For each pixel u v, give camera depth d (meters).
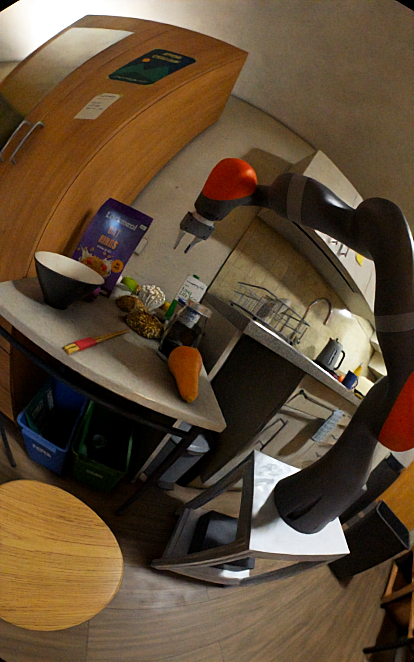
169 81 0.173
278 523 0.256
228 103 0.592
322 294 1.196
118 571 0.102
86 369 0.246
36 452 0.399
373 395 0.317
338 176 0.645
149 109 0.243
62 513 0.157
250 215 0.964
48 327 0.245
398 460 0.571
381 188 0.679
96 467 0.443
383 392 0.284
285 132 0.738
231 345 0.543
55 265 0.332
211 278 1.048
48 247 0.386
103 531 0.177
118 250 0.528
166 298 1.037
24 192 0.232
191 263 1.003
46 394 0.583
